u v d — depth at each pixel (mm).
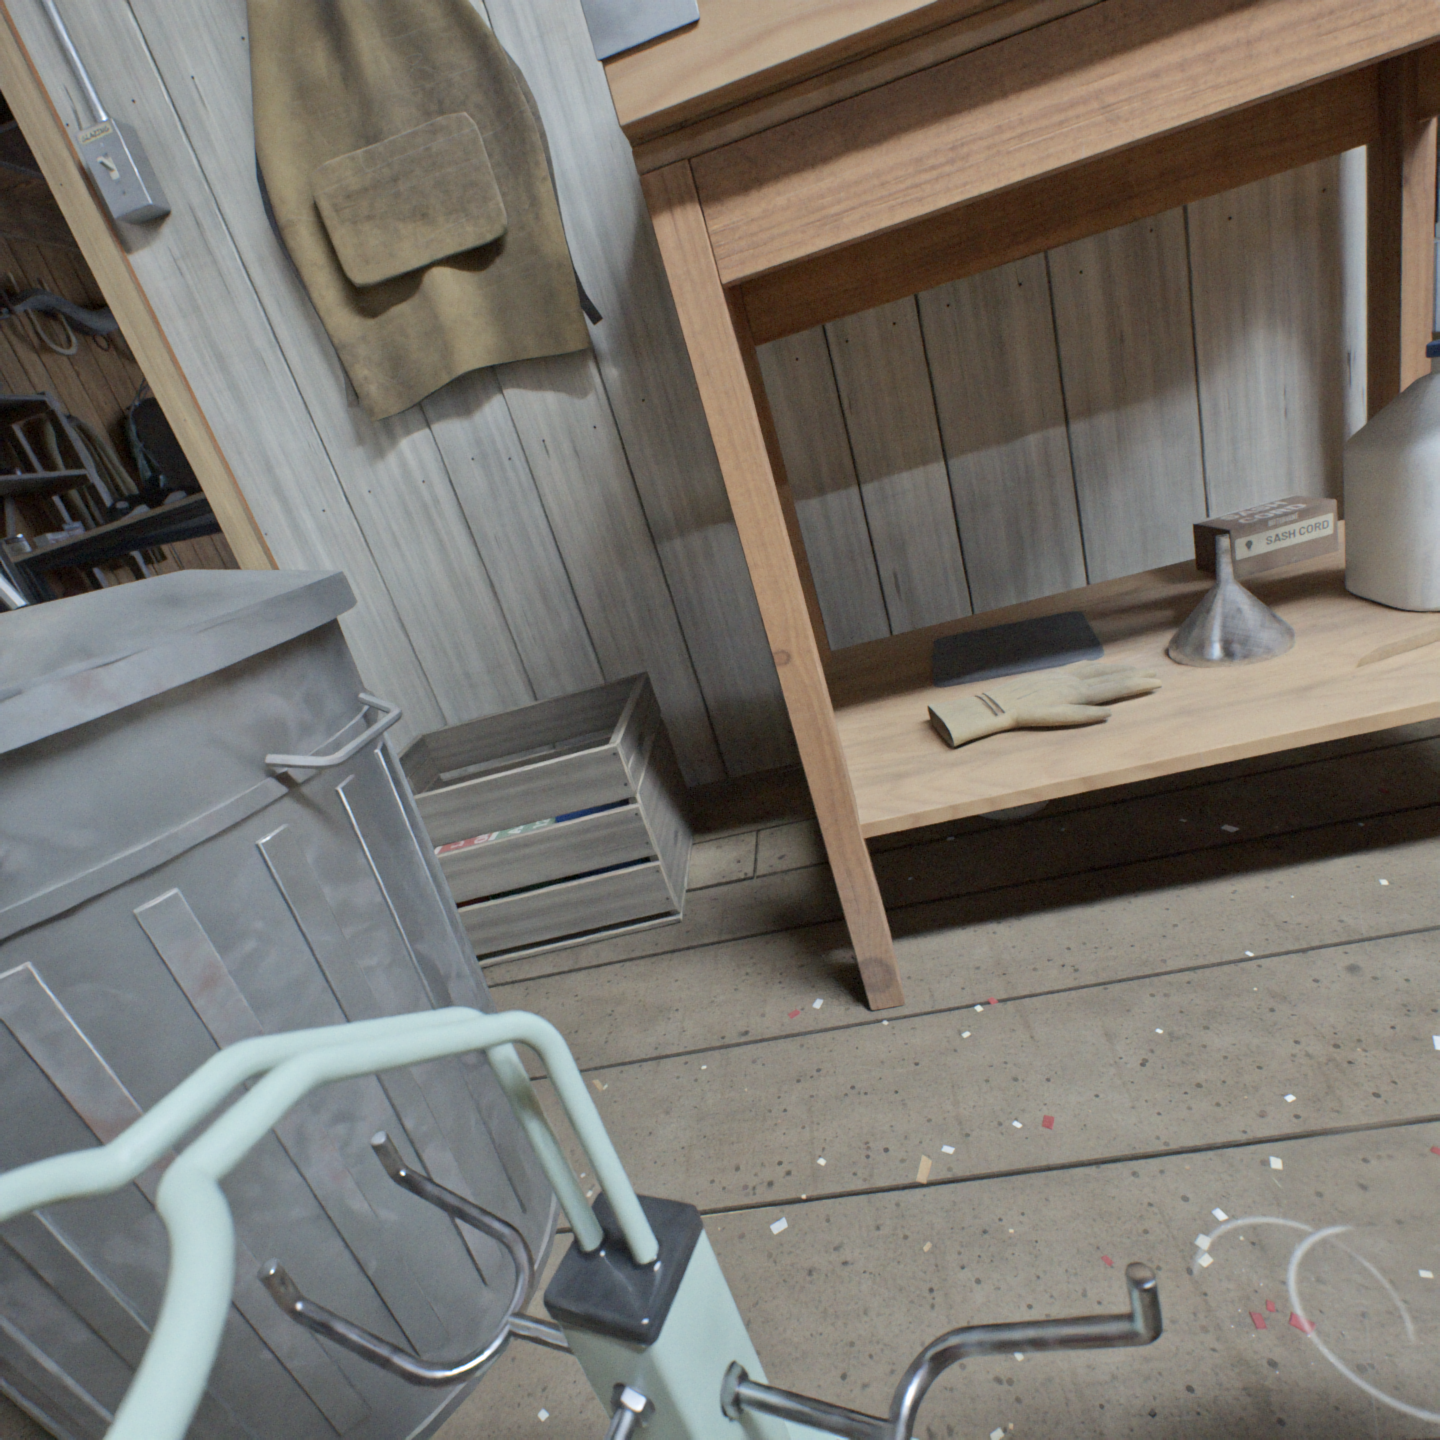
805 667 701
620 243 1184
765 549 665
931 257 1087
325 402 1305
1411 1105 589
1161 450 1229
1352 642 816
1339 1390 455
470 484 1336
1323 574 1007
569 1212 315
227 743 449
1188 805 1011
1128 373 1193
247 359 1290
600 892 1079
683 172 570
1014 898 941
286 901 475
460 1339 588
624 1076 854
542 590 1394
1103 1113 654
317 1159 494
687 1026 900
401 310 1205
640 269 1195
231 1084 203
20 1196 180
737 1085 796
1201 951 784
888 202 570
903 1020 812
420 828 652
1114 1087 673
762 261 590
